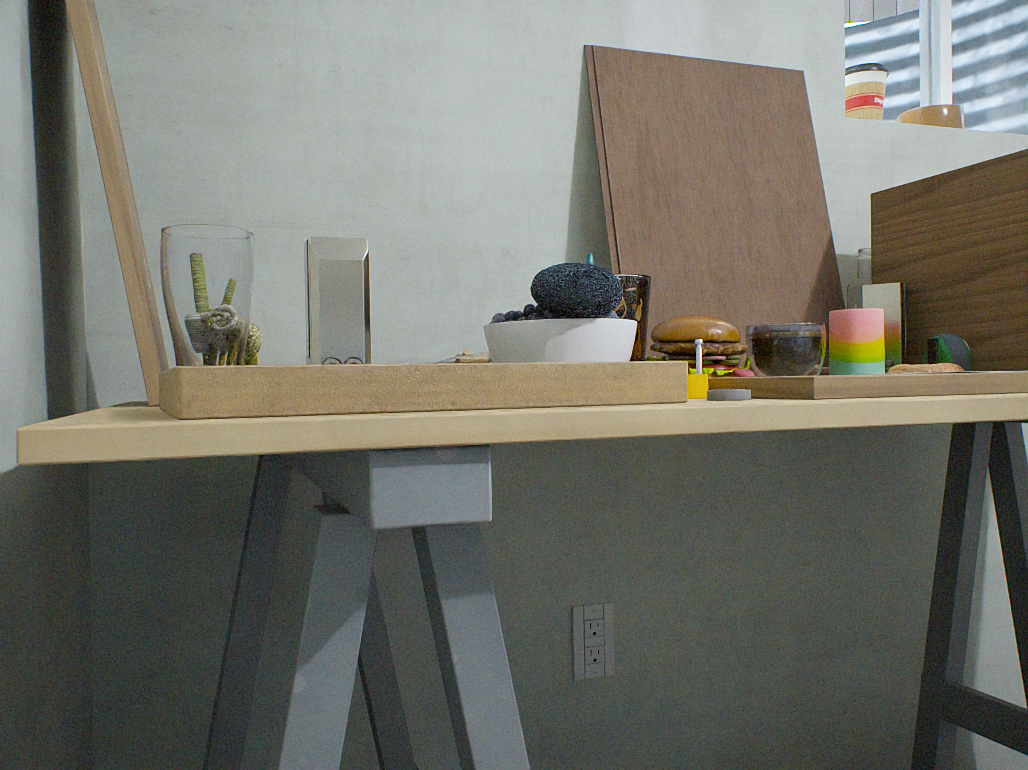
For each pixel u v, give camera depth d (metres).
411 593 1.239
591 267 0.784
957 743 1.583
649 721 1.369
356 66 1.212
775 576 1.450
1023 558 1.415
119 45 1.110
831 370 1.135
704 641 1.403
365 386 0.484
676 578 1.386
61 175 0.923
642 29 1.365
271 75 1.173
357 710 1.212
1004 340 1.142
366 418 0.453
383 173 1.225
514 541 1.292
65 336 0.924
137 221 0.944
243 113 1.161
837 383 0.600
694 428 0.520
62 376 0.897
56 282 0.871
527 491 1.299
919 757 1.363
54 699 0.812
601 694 1.341
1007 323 1.138
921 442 1.556
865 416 0.564
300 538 1.186
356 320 0.761
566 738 1.320
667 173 1.322
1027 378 0.664
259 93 1.168
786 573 1.458
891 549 1.533
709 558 1.407
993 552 1.614
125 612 1.112
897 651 1.537
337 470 0.569
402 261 1.234
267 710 1.171
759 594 1.439
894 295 1.247
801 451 1.468
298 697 0.527
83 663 1.018
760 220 1.362
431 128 1.249
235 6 1.158
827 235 1.400
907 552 1.545
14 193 0.674
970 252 1.189
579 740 1.328
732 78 1.407
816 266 1.378
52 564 0.813
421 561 0.585
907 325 1.295
